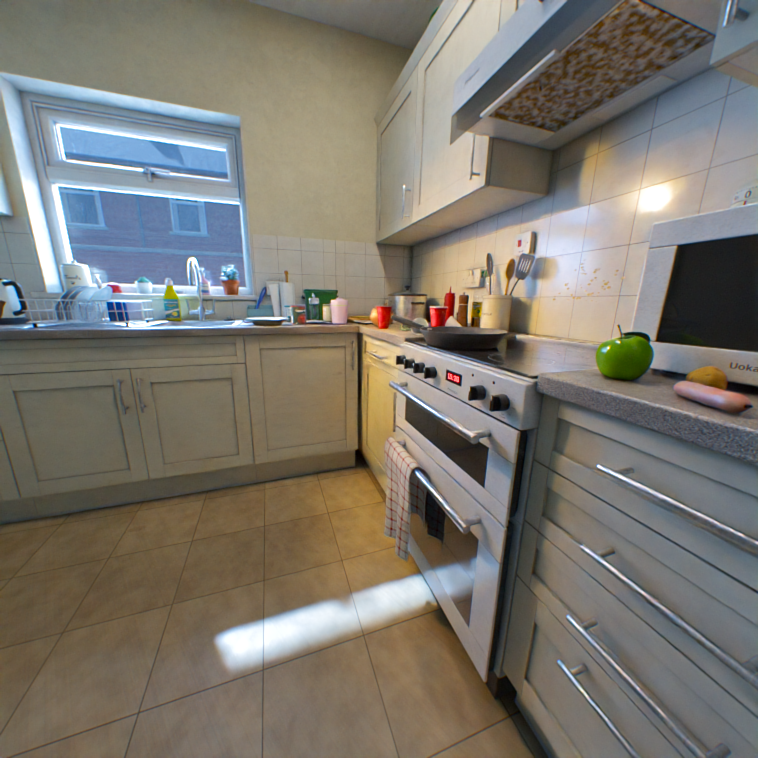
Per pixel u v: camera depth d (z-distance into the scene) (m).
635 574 0.464
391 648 0.937
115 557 1.257
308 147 1.935
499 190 1.146
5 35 1.438
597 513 0.506
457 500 0.819
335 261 2.136
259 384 1.604
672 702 0.429
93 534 1.378
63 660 0.897
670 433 0.388
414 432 1.046
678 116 0.805
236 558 1.259
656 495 0.388
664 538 0.420
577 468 0.534
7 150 1.524
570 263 1.115
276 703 0.806
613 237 0.973
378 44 1.930
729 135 0.721
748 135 0.693
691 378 0.454
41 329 1.274
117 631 0.977
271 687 0.840
